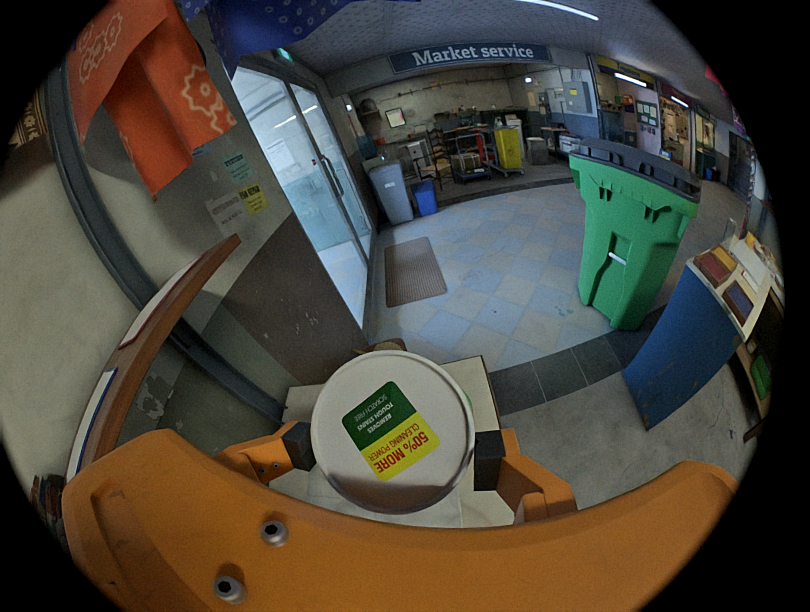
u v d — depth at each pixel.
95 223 0.193
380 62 2.068
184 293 0.216
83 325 0.168
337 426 0.087
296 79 1.407
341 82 2.271
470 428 0.067
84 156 0.125
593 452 0.690
